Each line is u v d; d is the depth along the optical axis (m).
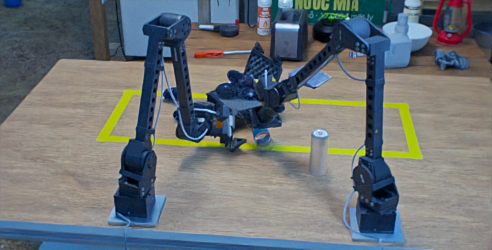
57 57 5.114
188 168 2.057
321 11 4.646
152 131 1.787
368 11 4.615
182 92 1.937
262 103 2.111
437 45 3.109
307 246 1.746
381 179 1.710
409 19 3.115
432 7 4.561
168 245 1.813
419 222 1.810
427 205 1.882
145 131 1.763
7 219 1.819
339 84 2.618
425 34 3.050
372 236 1.706
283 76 2.687
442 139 2.224
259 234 1.762
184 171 2.041
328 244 1.735
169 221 1.812
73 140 2.213
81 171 2.040
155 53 1.728
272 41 2.896
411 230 1.778
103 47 4.834
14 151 2.148
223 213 1.846
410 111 2.409
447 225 1.798
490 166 2.070
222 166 2.068
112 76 2.684
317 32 3.131
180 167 2.062
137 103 2.463
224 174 2.026
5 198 1.909
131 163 1.777
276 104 1.963
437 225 1.798
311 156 1.992
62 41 5.422
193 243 1.797
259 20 3.194
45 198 1.910
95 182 1.985
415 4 3.076
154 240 1.807
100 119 2.348
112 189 1.952
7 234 1.857
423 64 2.904
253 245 1.765
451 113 2.395
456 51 3.040
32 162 2.087
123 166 1.793
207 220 1.817
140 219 1.800
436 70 2.844
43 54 5.169
